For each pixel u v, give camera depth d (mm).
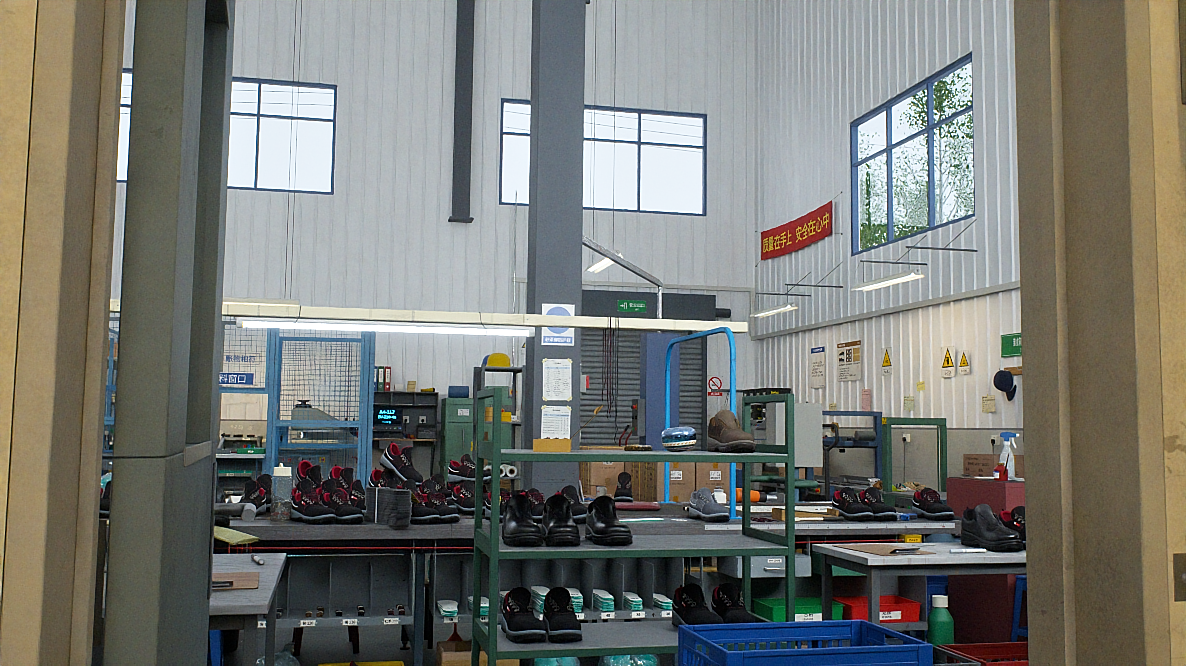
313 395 10981
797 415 6546
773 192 15234
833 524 5191
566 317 5821
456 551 5041
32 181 754
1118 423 955
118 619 892
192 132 1044
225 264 14220
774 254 15003
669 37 15856
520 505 3625
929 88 11330
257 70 14501
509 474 11133
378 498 4815
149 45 935
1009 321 9779
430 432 14254
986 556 3755
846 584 5481
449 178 14967
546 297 8012
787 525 3603
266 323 5497
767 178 15466
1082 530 997
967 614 6118
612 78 15591
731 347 5389
